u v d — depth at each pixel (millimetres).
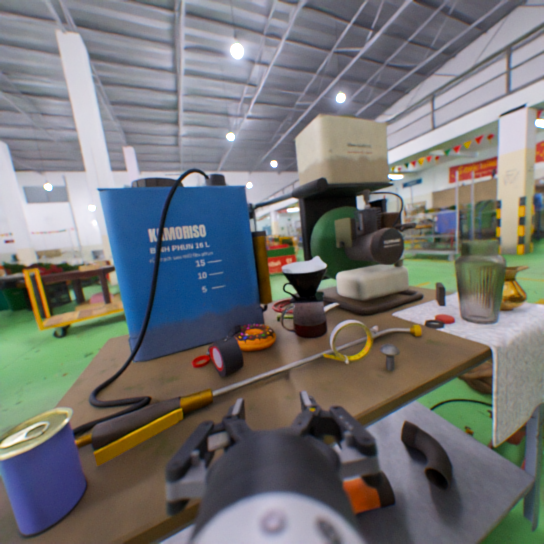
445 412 1059
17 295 4722
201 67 9320
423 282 3309
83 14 6892
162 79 9624
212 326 584
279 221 22899
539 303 2128
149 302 497
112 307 3126
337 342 517
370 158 751
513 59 9030
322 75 10697
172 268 535
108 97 10148
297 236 13783
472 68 4748
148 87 9930
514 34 8901
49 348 2436
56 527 219
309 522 71
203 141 14934
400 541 535
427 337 492
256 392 380
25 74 8528
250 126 14040
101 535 209
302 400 217
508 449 863
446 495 613
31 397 1568
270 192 22269
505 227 4632
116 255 496
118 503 234
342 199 920
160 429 312
